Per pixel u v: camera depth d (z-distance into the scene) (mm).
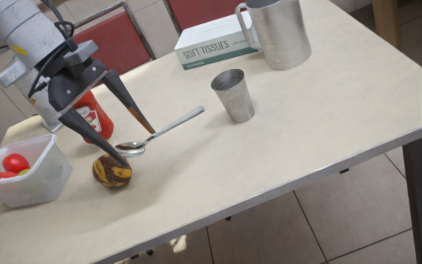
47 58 563
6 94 2263
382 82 743
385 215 1364
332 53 884
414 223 894
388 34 1827
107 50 1545
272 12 813
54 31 565
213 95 949
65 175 912
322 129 711
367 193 1460
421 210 839
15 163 919
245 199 659
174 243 1646
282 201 1588
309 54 906
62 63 571
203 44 1041
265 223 1539
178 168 790
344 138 673
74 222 790
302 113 767
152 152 868
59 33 573
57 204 861
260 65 968
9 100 2287
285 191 661
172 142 867
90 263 688
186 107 956
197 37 1068
